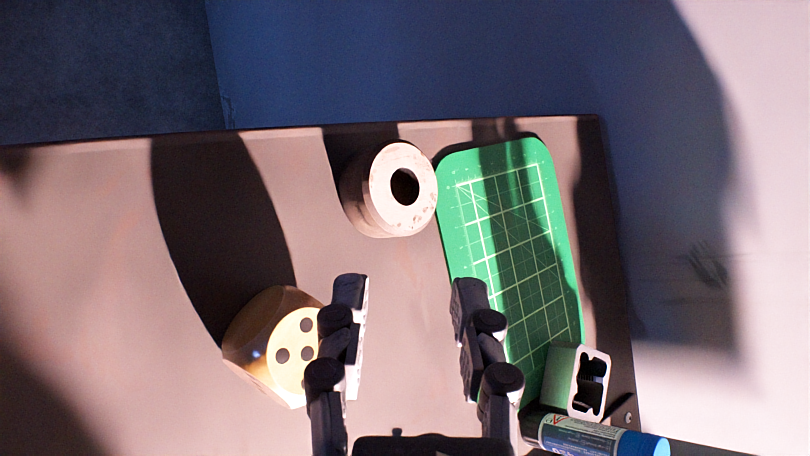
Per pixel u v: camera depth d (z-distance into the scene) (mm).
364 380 270
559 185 397
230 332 216
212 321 222
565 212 400
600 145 443
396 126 296
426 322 300
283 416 239
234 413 225
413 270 297
